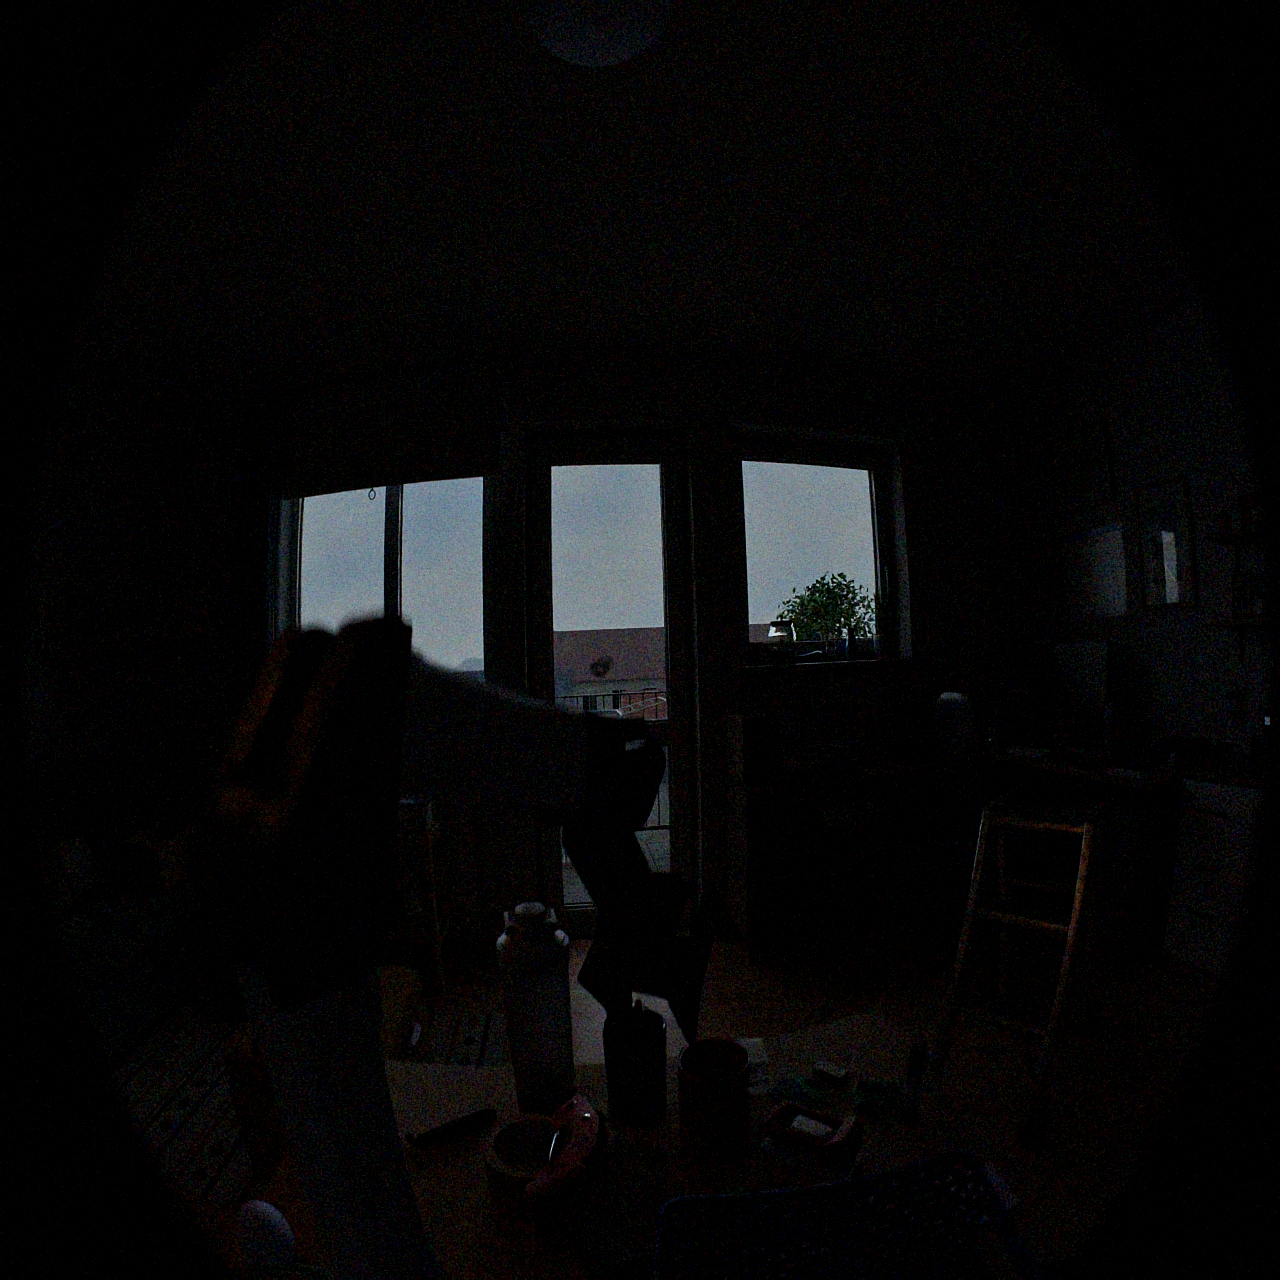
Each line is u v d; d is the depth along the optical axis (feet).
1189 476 5.866
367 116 4.051
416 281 7.072
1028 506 10.542
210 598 7.682
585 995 8.035
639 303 8.424
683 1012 1.536
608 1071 2.024
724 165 5.502
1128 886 5.834
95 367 5.563
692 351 9.887
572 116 4.709
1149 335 6.234
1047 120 3.607
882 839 9.105
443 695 0.910
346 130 4.121
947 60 3.452
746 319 8.905
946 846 7.295
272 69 2.982
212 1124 3.863
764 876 10.014
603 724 1.367
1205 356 4.991
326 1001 0.615
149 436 7.824
